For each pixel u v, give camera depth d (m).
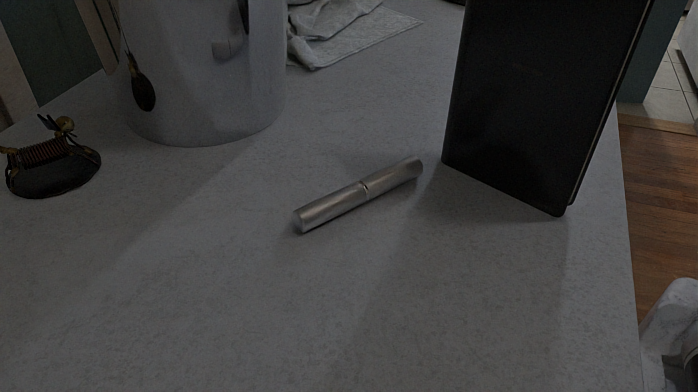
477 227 0.513
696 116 2.135
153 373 0.387
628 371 0.394
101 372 0.387
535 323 0.426
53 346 0.403
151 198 0.540
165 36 0.507
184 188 0.554
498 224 0.517
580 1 0.407
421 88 0.731
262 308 0.434
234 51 0.544
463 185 0.564
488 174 0.556
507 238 0.502
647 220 1.642
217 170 0.579
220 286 0.452
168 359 0.396
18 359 0.394
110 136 0.628
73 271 0.462
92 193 0.545
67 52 1.037
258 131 0.638
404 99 0.706
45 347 0.403
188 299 0.440
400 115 0.674
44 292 0.444
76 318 0.424
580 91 0.443
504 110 0.503
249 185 0.559
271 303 0.438
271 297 0.443
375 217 0.523
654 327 0.920
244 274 0.462
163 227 0.507
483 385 0.383
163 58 0.525
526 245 0.495
